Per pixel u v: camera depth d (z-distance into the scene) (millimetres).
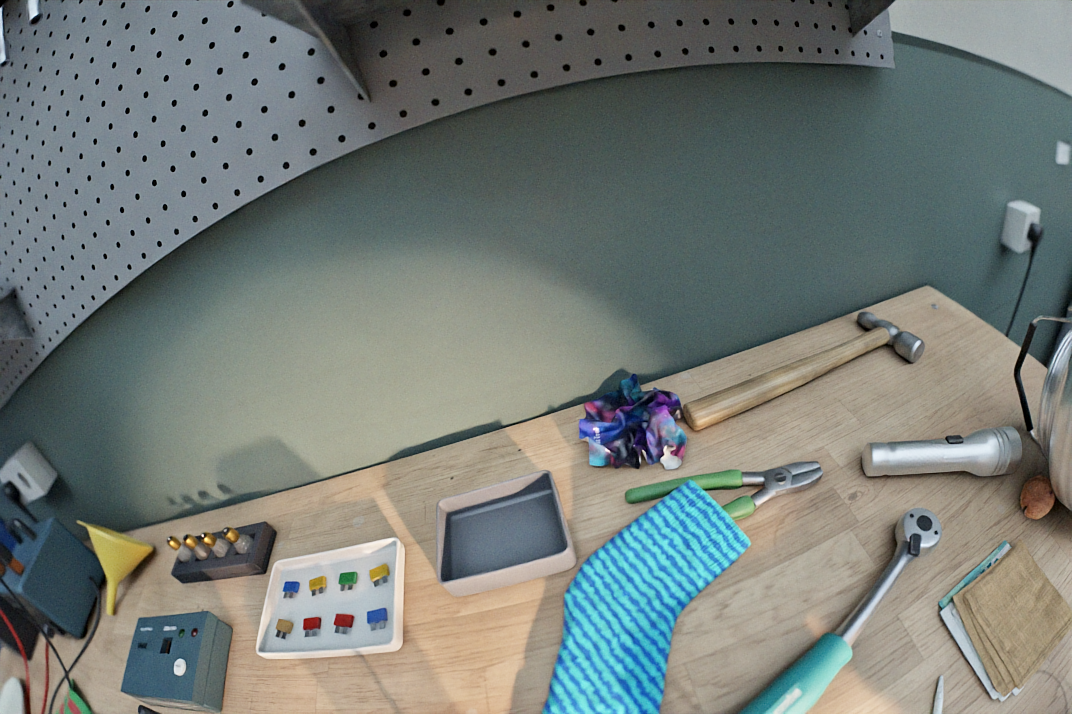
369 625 299
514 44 245
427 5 216
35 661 218
